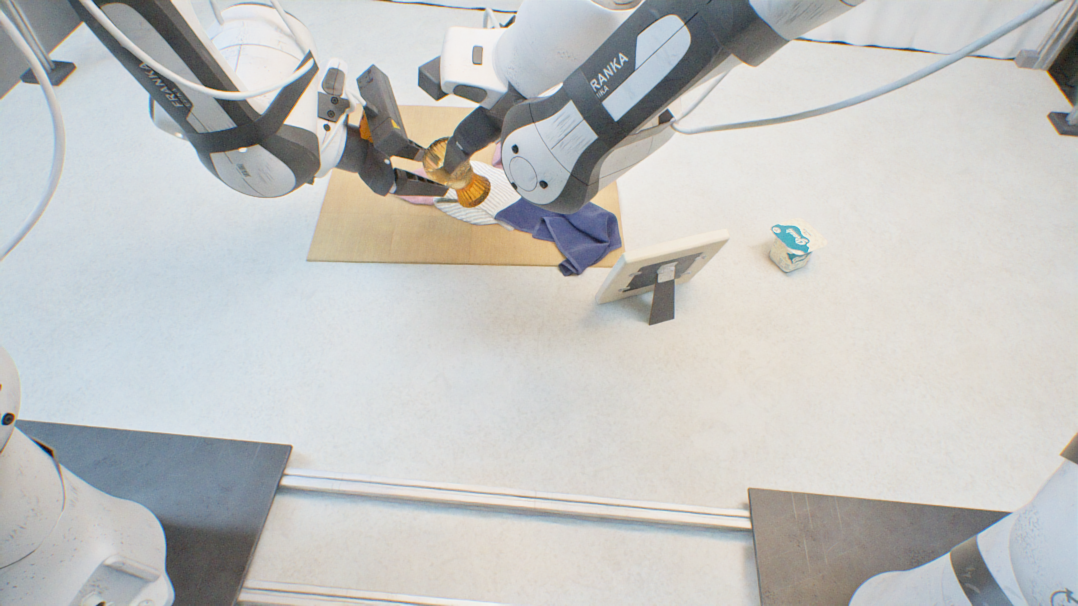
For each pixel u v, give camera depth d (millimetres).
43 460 482
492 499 670
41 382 746
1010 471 749
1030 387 826
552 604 629
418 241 915
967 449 764
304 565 638
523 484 704
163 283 847
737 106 1180
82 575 513
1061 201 1064
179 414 731
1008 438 777
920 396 807
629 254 744
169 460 669
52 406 728
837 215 1010
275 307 833
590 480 711
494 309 853
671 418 766
